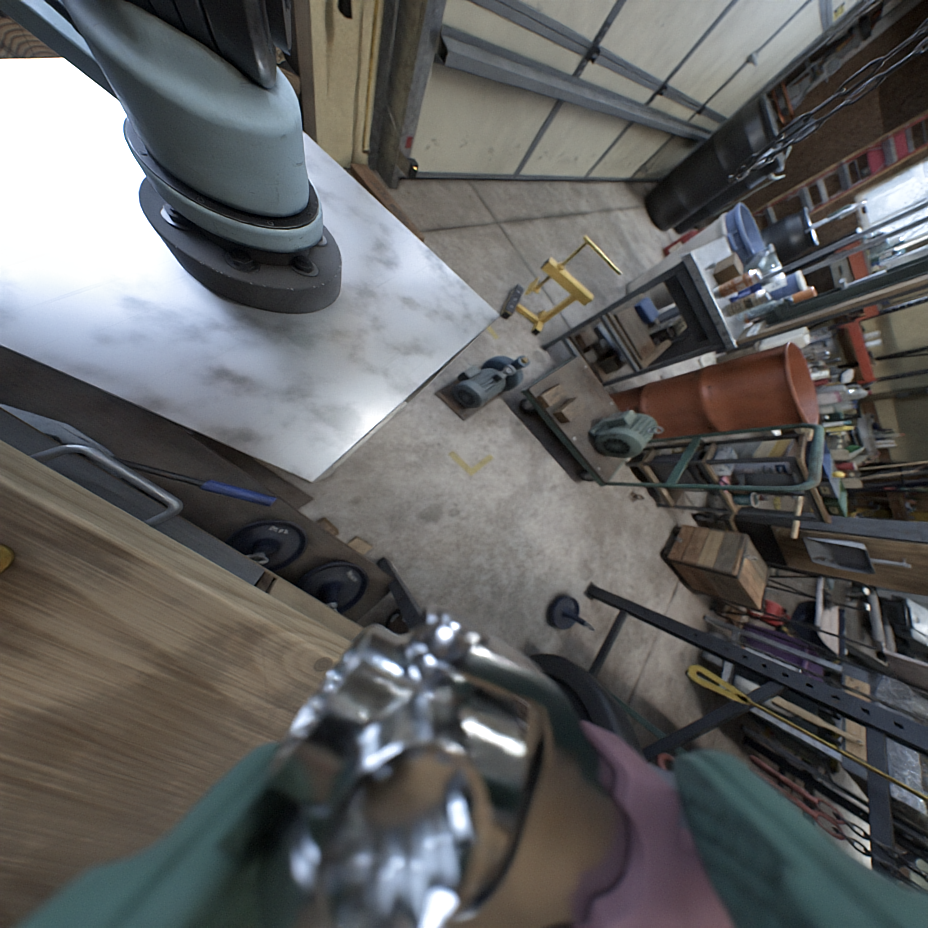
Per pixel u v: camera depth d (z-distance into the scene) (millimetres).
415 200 1325
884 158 2939
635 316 1421
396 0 789
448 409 1258
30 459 168
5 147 207
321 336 305
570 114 1479
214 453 644
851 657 2668
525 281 1666
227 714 172
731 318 1093
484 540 1261
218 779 166
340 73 874
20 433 233
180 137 152
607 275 2202
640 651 1747
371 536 1011
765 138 2136
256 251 233
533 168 1732
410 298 370
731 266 1000
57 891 134
